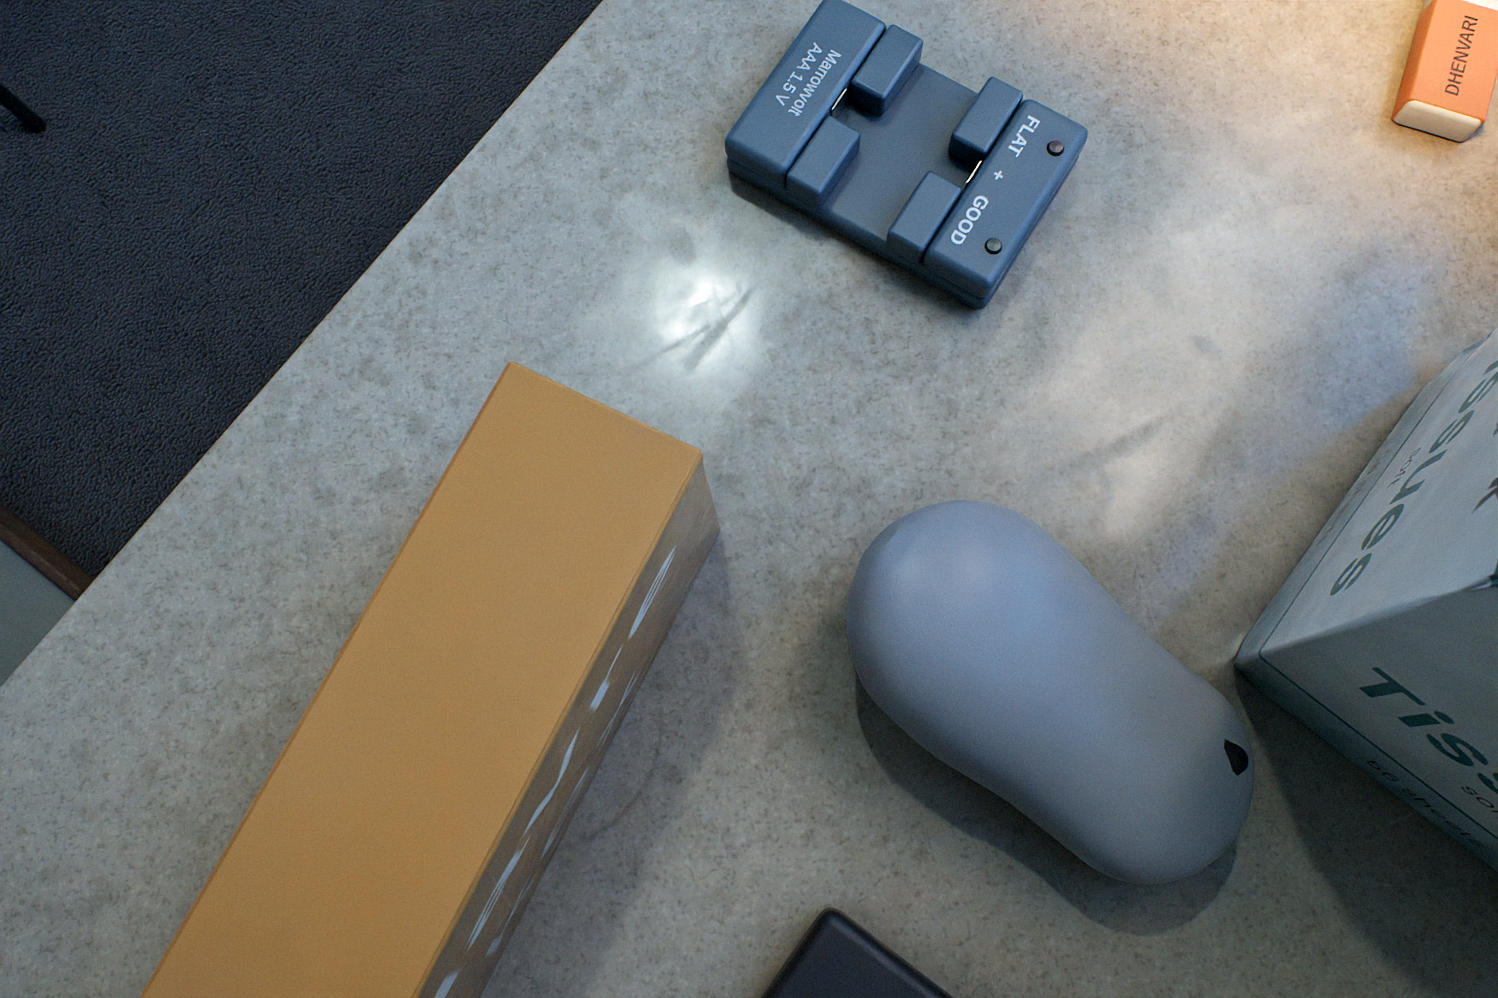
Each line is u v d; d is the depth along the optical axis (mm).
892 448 334
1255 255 345
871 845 307
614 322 346
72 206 1357
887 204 344
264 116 1379
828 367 340
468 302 349
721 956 301
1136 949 298
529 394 259
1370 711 271
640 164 358
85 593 330
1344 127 355
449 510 253
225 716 320
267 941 232
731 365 341
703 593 325
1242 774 281
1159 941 299
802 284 347
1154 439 332
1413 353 336
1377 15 364
